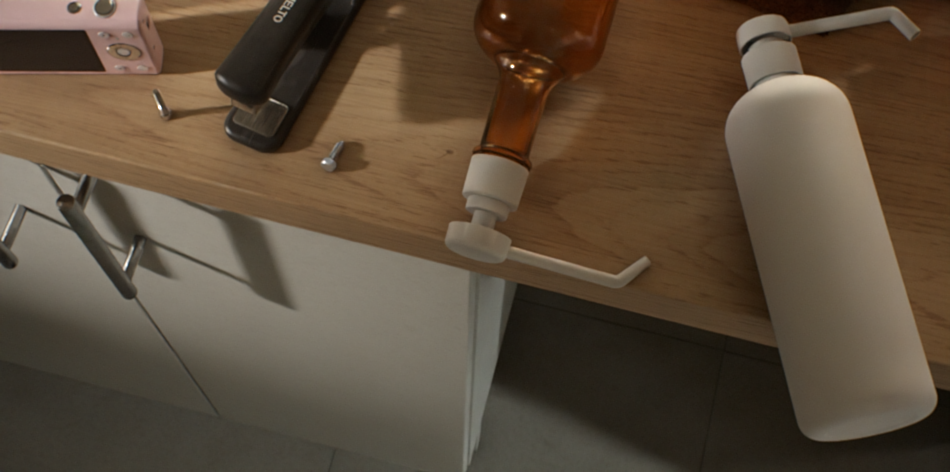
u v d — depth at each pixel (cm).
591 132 72.7
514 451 158.9
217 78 66.8
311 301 97.2
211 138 72.1
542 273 70.7
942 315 69.1
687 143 72.6
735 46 75.0
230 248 90.4
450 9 75.5
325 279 91.4
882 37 75.4
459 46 74.6
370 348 105.2
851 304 61.9
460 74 73.9
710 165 72.1
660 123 73.0
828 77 74.4
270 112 71.7
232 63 66.9
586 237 70.3
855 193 64.3
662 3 76.0
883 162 72.4
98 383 149.3
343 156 71.8
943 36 75.6
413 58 74.2
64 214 78.4
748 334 71.2
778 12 74.9
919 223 71.1
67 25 68.2
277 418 141.4
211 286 100.4
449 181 71.4
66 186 87.1
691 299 69.1
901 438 160.6
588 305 166.2
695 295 69.2
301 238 84.6
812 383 62.1
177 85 73.2
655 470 158.4
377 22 75.1
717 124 73.1
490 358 134.3
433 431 127.5
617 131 72.8
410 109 73.0
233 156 71.7
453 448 132.4
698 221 70.8
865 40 75.3
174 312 110.6
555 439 159.6
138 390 147.0
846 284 62.3
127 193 85.3
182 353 124.2
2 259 92.3
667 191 71.4
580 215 70.8
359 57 74.2
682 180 71.7
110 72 72.8
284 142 72.1
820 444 160.1
